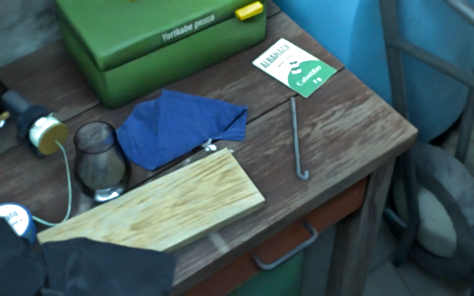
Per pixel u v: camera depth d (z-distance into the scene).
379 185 1.327
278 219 1.131
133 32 1.197
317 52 1.342
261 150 1.209
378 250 2.103
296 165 1.184
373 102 1.269
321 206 1.247
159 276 1.069
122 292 1.046
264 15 1.310
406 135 1.225
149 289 1.053
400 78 1.546
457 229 1.801
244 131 1.231
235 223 1.126
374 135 1.226
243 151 1.208
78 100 1.278
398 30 1.561
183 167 1.167
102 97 1.249
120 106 1.269
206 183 1.148
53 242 1.084
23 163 1.198
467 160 2.259
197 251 1.098
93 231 1.098
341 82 1.297
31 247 1.083
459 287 2.031
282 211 1.138
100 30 1.200
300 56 1.331
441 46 1.708
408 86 1.729
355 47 1.505
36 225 1.127
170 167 1.197
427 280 2.045
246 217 1.133
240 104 1.269
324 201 1.185
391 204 2.081
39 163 1.197
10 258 1.040
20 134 1.136
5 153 1.211
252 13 1.262
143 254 1.072
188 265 1.084
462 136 1.818
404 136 1.224
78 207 1.146
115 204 1.126
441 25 1.652
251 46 1.345
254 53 1.341
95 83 1.251
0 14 1.274
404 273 2.058
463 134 1.814
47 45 1.359
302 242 1.290
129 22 1.211
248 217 1.133
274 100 1.274
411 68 1.687
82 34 1.197
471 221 1.753
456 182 1.766
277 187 1.165
